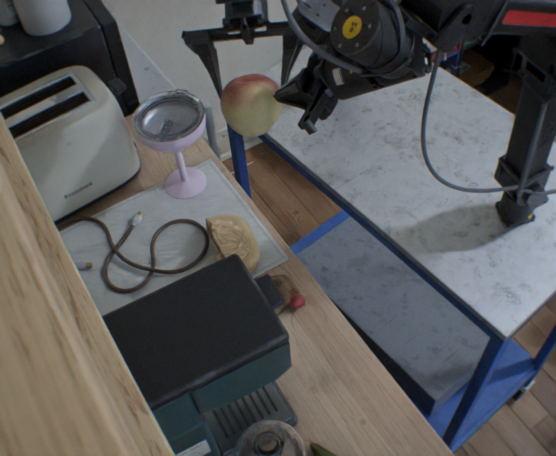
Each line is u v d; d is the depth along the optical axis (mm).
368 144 1239
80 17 1190
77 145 1061
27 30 1165
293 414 890
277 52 2273
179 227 1130
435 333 1610
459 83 1333
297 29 641
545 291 1019
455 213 1126
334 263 1757
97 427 106
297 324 1002
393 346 1596
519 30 707
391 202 1150
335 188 1177
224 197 1166
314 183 1230
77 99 1087
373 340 1610
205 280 730
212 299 714
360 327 1634
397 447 874
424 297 1675
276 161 2437
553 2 703
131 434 390
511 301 1012
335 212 2272
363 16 619
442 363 1559
